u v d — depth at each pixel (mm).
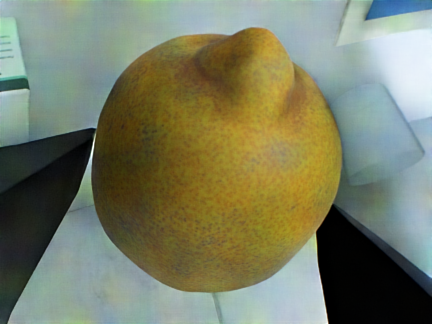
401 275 93
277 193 102
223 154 99
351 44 216
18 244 92
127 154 111
